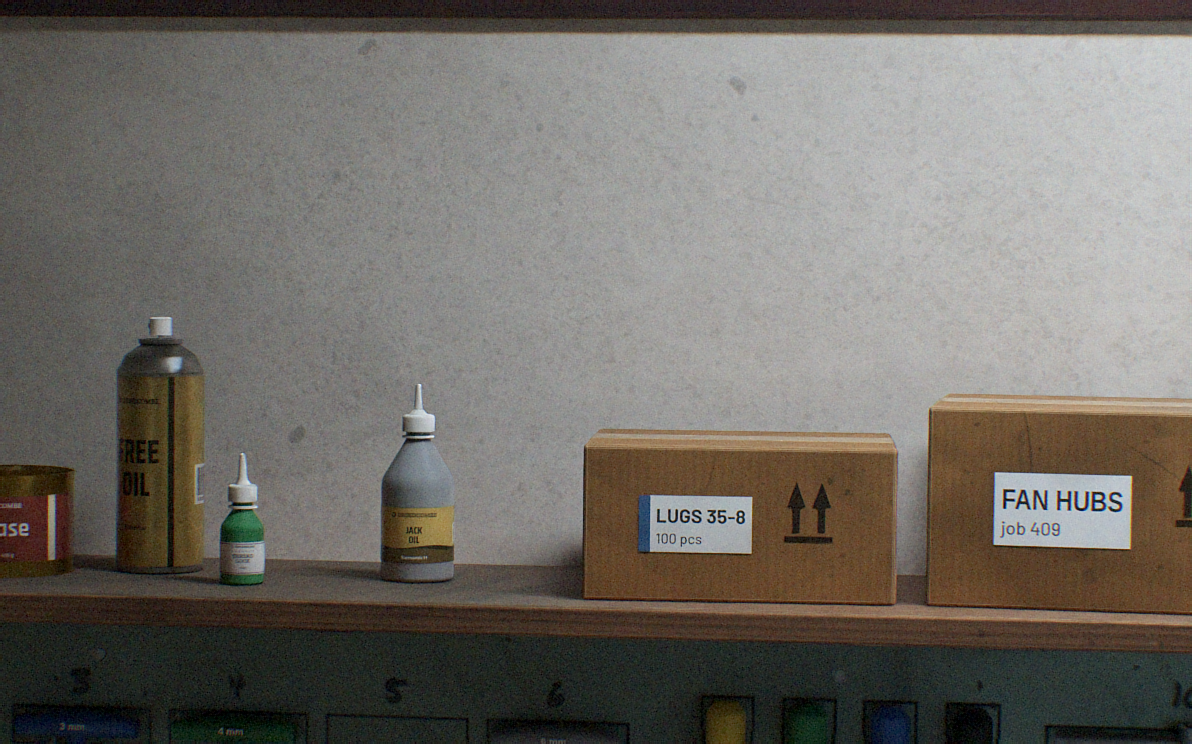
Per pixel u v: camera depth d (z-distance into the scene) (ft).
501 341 7.664
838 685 7.543
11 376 7.815
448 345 7.680
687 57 7.574
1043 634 6.759
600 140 7.609
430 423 7.309
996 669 7.495
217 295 7.742
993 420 6.899
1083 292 7.490
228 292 7.738
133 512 7.390
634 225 7.610
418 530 7.256
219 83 7.714
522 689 7.635
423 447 7.298
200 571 7.462
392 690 7.672
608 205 7.615
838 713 7.546
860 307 7.555
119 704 7.757
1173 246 7.460
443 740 7.665
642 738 7.606
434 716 7.664
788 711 7.560
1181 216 7.454
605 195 7.615
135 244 7.760
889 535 6.937
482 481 7.687
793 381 7.584
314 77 7.685
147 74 7.734
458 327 7.674
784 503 6.949
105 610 7.005
